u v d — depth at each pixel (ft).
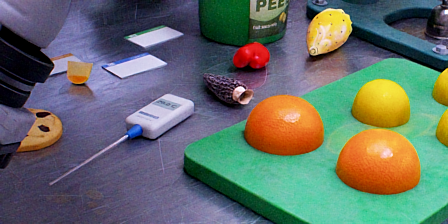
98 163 2.512
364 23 3.588
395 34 3.505
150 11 3.628
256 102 2.965
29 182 2.382
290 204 2.302
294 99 2.611
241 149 2.545
